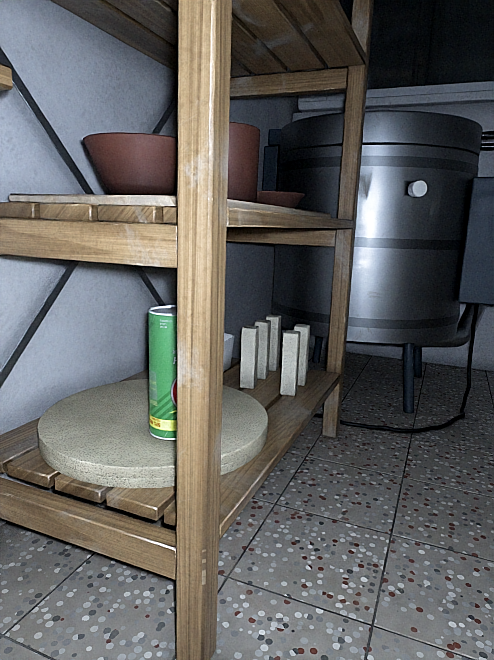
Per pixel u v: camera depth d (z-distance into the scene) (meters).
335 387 1.108
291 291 1.329
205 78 0.405
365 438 1.137
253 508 0.842
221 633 0.584
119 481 0.597
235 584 0.664
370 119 1.126
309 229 1.068
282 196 0.911
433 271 1.211
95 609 0.613
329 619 0.610
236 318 1.556
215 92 0.408
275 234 1.101
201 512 0.489
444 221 1.193
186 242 0.440
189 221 0.435
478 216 1.221
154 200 0.524
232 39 0.852
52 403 0.845
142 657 0.548
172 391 0.655
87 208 0.519
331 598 0.645
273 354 1.085
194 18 0.399
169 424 0.664
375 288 1.200
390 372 1.665
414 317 1.222
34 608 0.612
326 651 0.564
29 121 0.734
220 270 0.456
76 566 0.687
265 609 0.623
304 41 0.853
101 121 0.879
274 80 1.039
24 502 0.598
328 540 0.764
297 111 1.880
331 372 1.100
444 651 0.570
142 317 1.069
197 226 0.433
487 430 1.208
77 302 0.874
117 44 0.895
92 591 0.642
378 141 1.131
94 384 0.944
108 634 0.577
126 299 1.008
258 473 0.644
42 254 0.513
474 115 1.605
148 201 0.527
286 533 0.777
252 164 0.721
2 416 0.750
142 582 0.661
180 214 0.437
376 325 1.216
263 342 1.015
